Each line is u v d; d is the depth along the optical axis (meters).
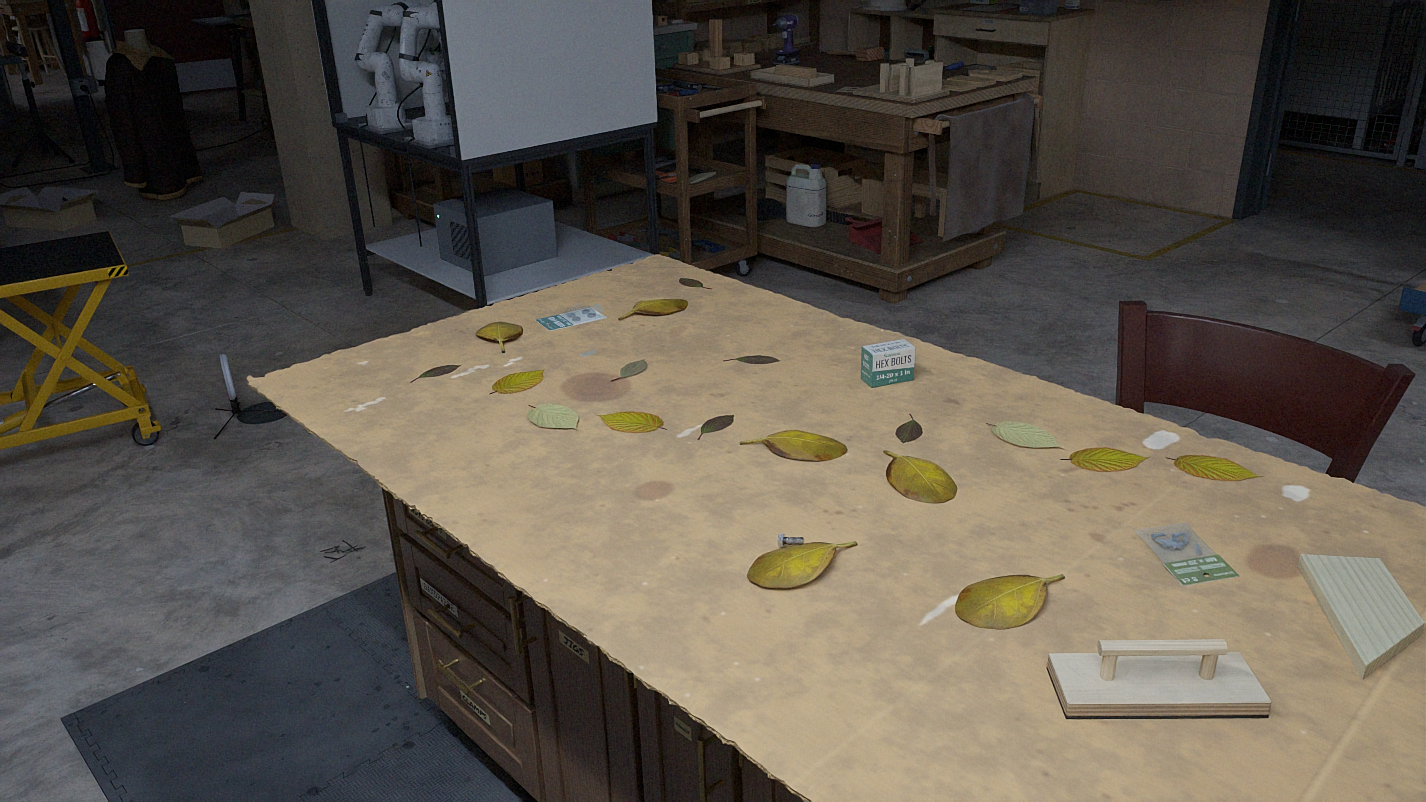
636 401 1.834
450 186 5.905
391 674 2.667
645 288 2.332
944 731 1.116
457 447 1.702
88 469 3.672
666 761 1.681
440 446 1.707
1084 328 4.548
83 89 7.258
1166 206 6.109
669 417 1.776
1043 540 1.425
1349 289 4.872
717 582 1.361
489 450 1.690
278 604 2.955
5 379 4.369
